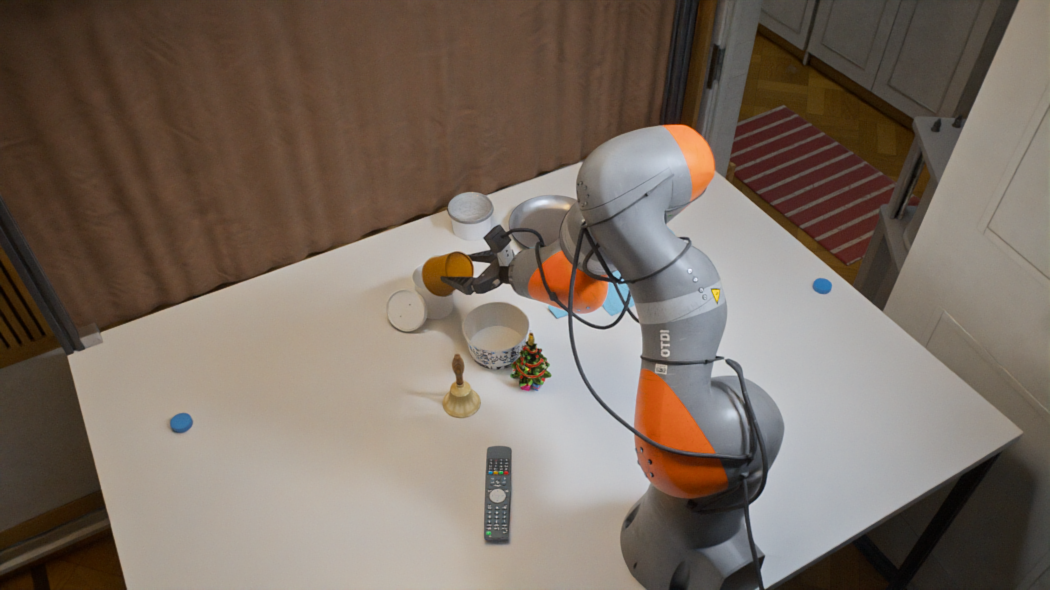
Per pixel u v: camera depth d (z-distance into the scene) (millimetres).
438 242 2200
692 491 1283
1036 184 1701
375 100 1970
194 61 1703
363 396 1856
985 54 3615
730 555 1430
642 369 1320
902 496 1679
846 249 3503
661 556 1493
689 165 1241
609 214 1224
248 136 1869
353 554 1599
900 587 2280
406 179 2174
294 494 1689
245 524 1643
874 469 1722
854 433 1783
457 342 1963
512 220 2232
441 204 2287
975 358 1984
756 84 4378
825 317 2012
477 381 1884
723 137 2837
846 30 4155
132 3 1578
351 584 1558
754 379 1884
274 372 1904
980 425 1796
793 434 1782
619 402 1842
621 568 1577
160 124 1758
